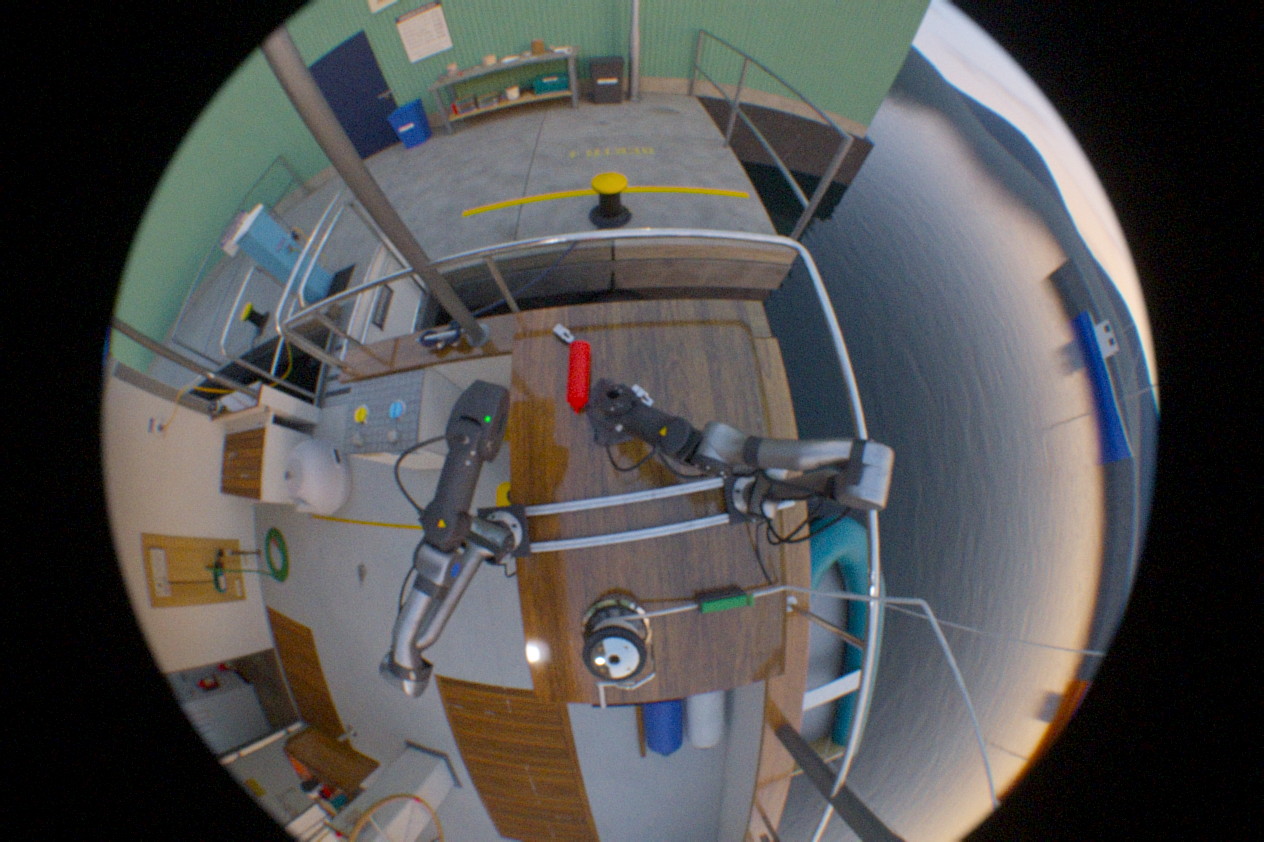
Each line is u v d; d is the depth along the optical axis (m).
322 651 1.230
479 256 0.685
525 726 1.244
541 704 1.293
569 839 0.924
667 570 0.741
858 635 2.098
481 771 1.107
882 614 2.064
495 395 0.490
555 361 0.863
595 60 1.981
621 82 2.277
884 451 0.294
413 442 1.026
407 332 1.680
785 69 2.065
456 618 1.403
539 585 0.727
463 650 1.356
